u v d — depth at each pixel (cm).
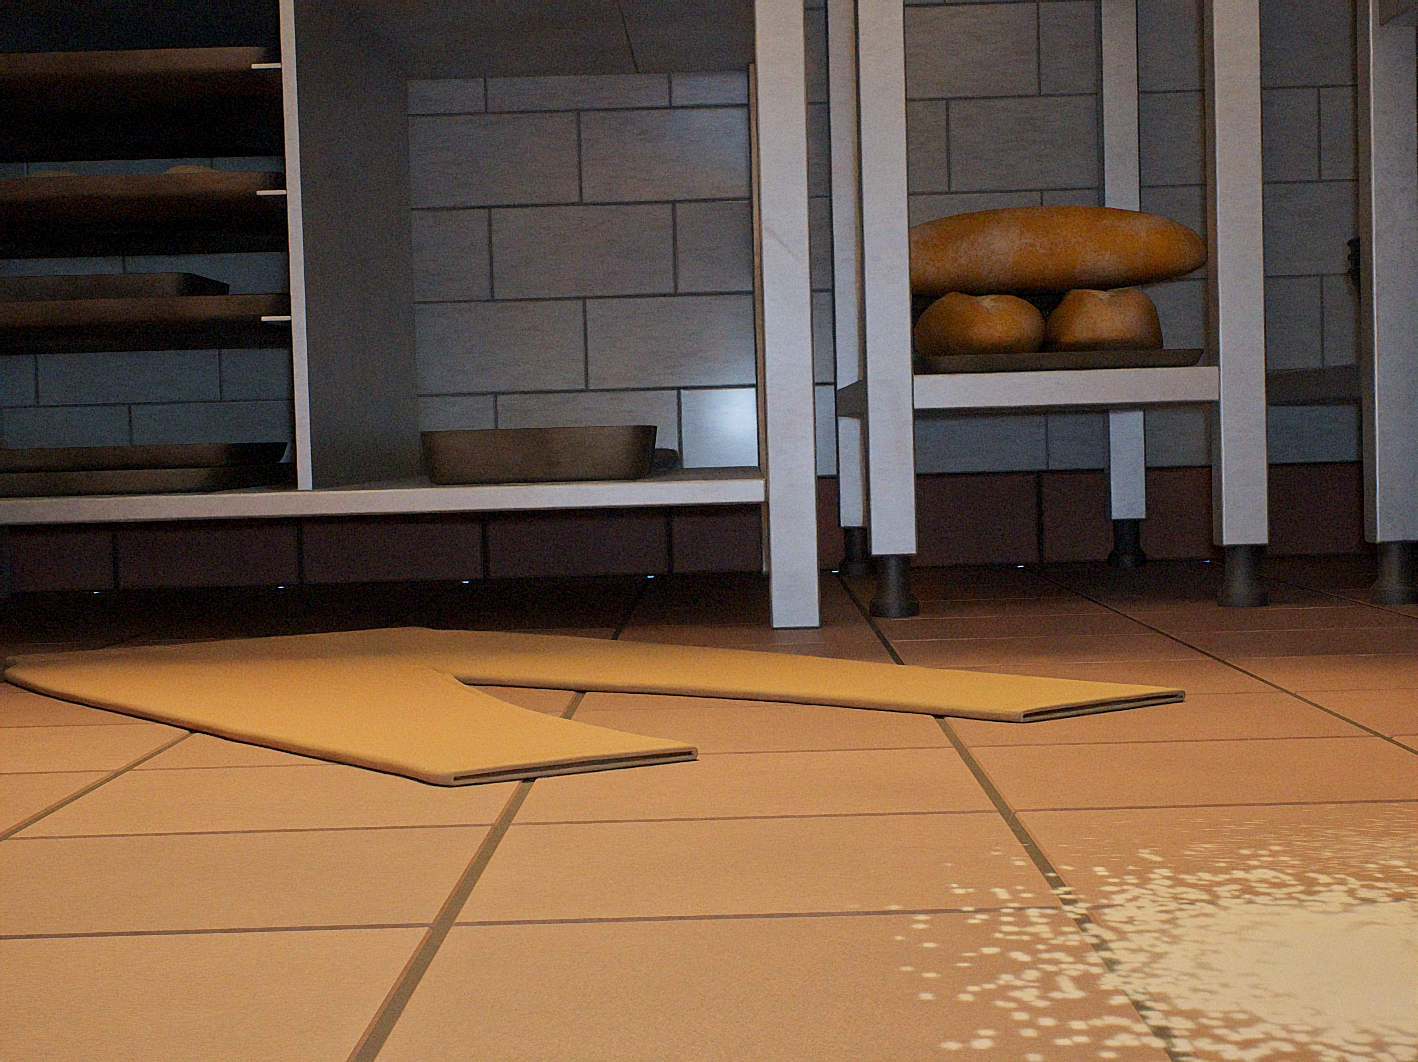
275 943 78.1
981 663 163.2
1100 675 153.3
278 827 101.8
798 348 194.3
